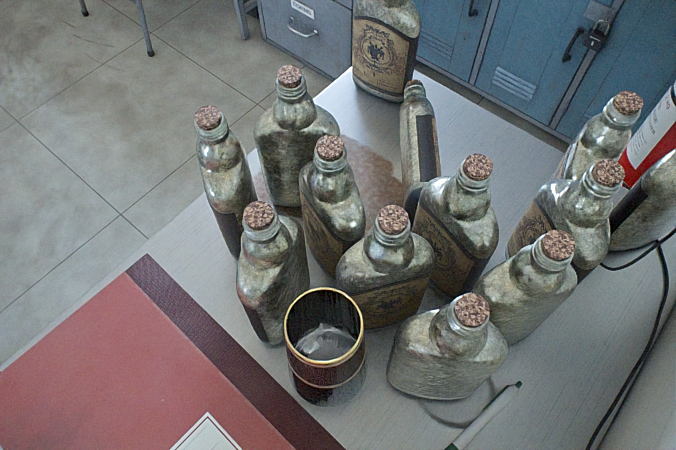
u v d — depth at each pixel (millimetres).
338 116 679
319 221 457
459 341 347
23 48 1963
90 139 1723
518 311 406
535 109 1586
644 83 1294
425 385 441
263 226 365
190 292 551
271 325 462
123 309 518
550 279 371
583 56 1356
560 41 1371
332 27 1637
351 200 438
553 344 517
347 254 417
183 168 1656
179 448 450
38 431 458
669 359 459
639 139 775
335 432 477
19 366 489
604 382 497
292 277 439
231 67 1894
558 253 349
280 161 517
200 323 510
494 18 1468
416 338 378
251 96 1817
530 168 631
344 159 404
